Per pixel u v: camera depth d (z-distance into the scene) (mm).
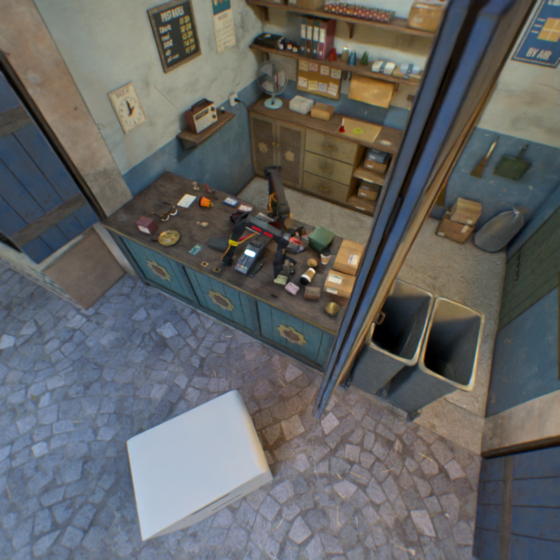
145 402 2257
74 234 2007
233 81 2789
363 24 2278
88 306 2679
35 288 2804
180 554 1779
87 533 1823
